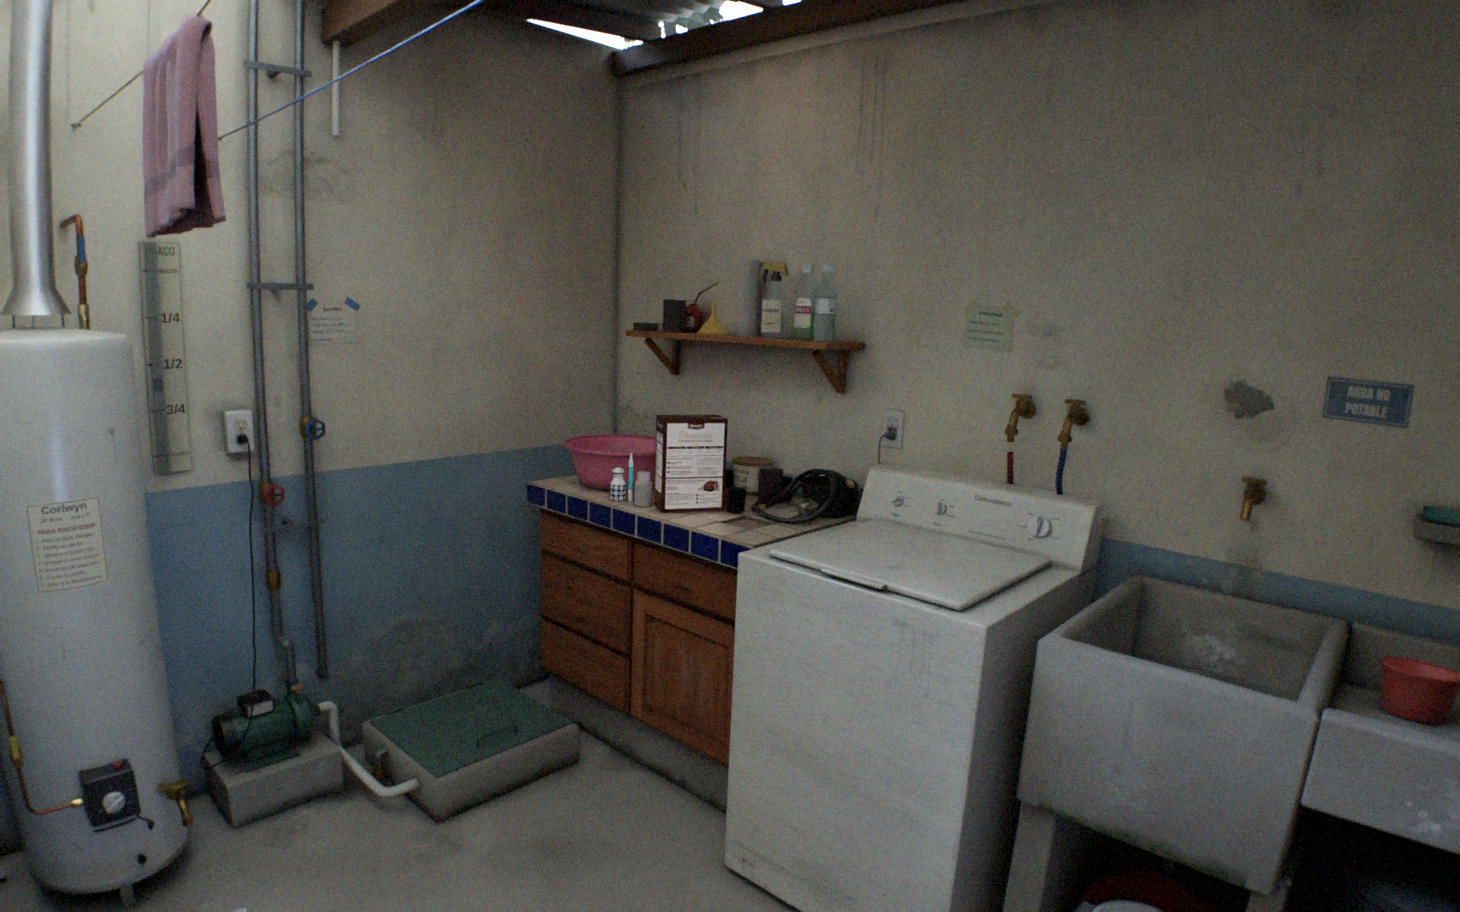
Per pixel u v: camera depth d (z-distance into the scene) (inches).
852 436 101.00
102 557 67.48
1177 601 75.87
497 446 116.15
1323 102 63.89
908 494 89.68
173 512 86.66
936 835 67.09
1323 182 64.89
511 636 123.17
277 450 94.17
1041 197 81.96
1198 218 72.26
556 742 102.83
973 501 84.80
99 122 75.02
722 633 90.17
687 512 97.14
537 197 114.31
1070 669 61.06
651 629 98.48
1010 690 68.09
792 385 106.37
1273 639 70.33
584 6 104.96
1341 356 65.77
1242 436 72.05
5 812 77.03
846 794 73.09
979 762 65.73
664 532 92.94
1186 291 73.84
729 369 113.48
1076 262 80.45
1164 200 74.06
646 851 88.90
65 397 63.31
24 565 63.29
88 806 66.67
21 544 62.94
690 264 116.17
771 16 99.23
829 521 95.35
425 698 113.96
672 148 115.90
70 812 67.94
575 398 124.82
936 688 65.59
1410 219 60.81
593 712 111.95
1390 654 63.79
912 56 89.45
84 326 69.22
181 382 85.04
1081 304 80.64
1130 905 66.81
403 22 96.04
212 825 87.53
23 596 63.66
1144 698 57.47
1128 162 75.77
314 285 94.21
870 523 88.69
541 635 114.66
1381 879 50.62
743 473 105.60
